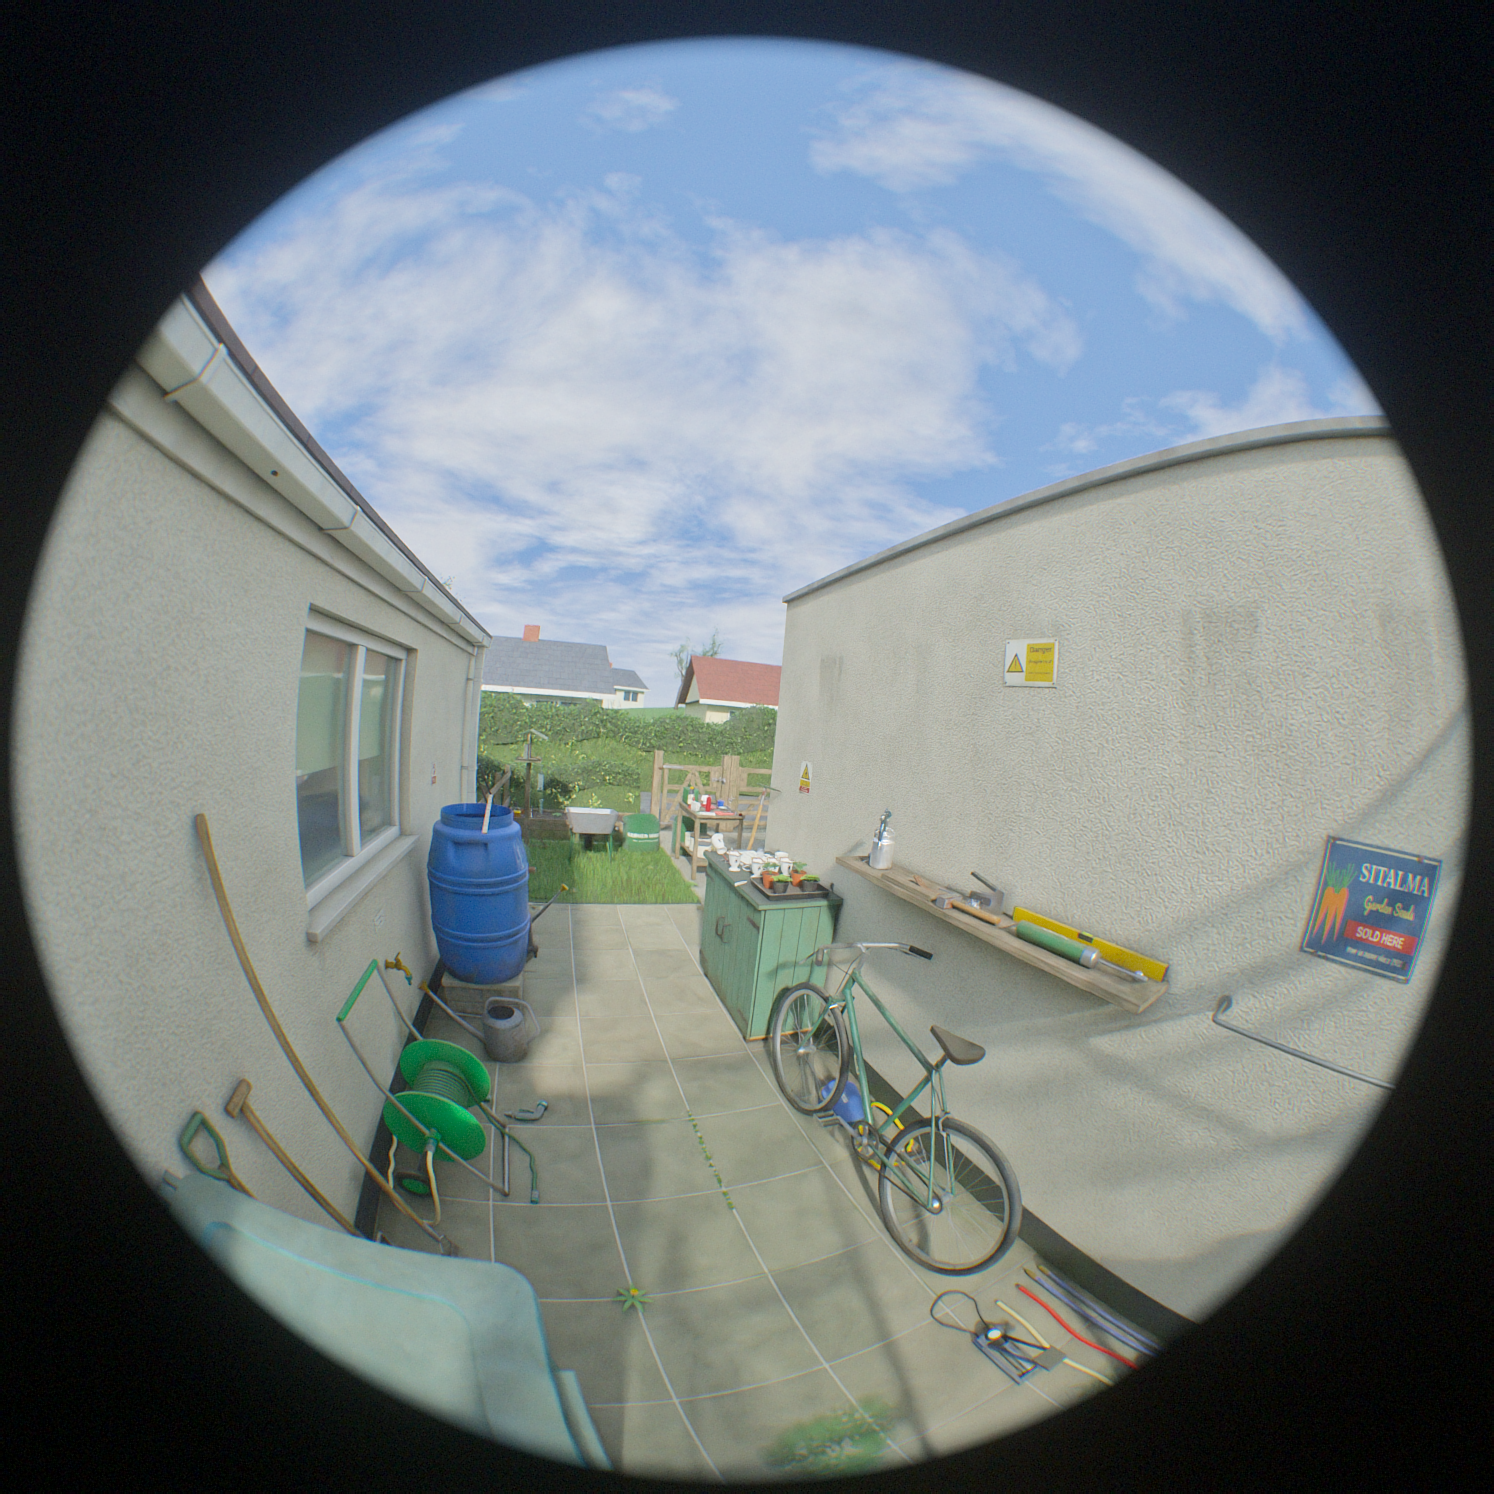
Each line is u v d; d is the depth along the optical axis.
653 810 7.672
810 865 2.875
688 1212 1.238
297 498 0.670
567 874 4.968
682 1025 2.600
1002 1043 1.384
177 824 0.455
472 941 2.180
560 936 3.566
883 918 2.168
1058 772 1.352
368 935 1.481
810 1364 0.532
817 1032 2.584
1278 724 0.642
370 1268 0.215
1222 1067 0.601
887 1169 1.275
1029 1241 0.891
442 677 2.623
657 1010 2.733
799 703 3.151
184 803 0.483
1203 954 0.780
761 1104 1.947
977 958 1.590
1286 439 0.406
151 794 0.375
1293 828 0.584
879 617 2.348
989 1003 1.489
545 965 3.064
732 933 2.728
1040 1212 0.929
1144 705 1.053
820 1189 1.388
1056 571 1.338
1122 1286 0.422
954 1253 0.950
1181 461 0.788
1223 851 0.783
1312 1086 0.290
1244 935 0.673
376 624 1.493
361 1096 1.068
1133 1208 0.619
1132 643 1.083
